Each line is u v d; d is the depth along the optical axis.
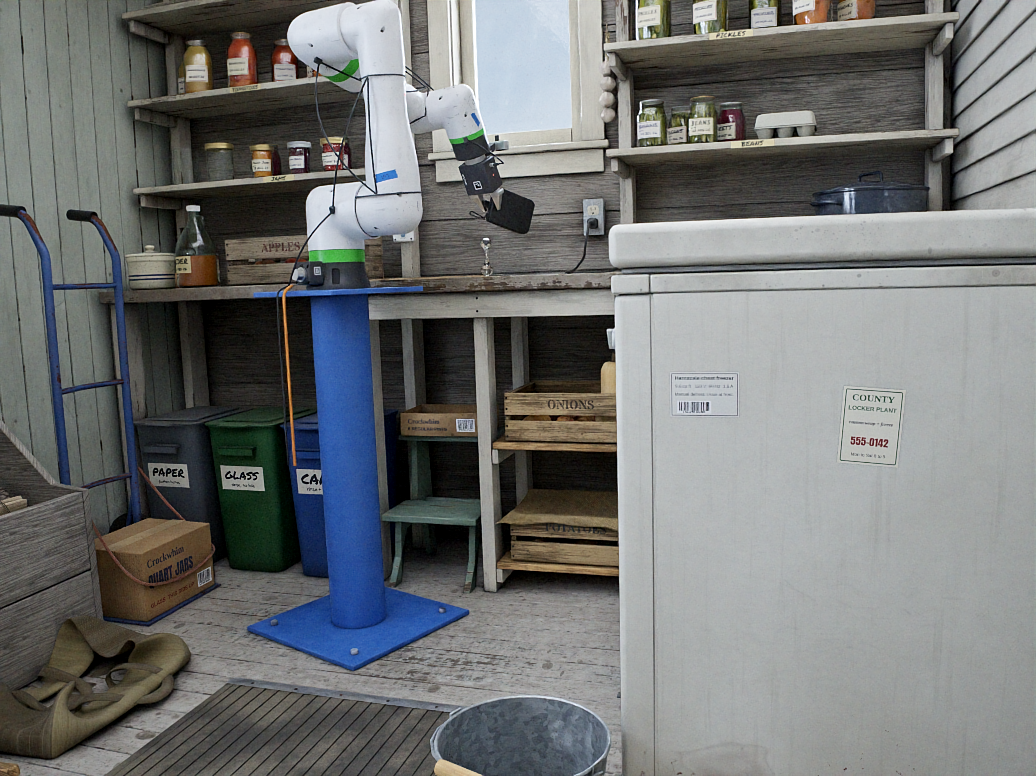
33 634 1.890
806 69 2.396
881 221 1.038
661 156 2.317
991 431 1.036
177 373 3.001
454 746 1.246
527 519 2.338
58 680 1.870
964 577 1.067
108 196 2.669
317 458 2.459
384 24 1.862
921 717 1.104
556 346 2.711
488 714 1.296
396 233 1.982
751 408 1.115
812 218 1.065
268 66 2.865
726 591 1.156
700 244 1.103
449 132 2.314
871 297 1.056
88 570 2.060
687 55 2.329
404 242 2.708
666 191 2.552
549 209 2.659
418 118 2.300
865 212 2.098
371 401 2.120
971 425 1.042
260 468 2.559
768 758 1.170
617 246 1.134
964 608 1.072
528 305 2.239
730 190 2.501
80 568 2.030
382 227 1.965
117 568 2.226
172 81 2.870
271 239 2.425
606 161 2.590
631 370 1.153
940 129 2.054
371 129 1.916
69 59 2.500
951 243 1.018
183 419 2.641
